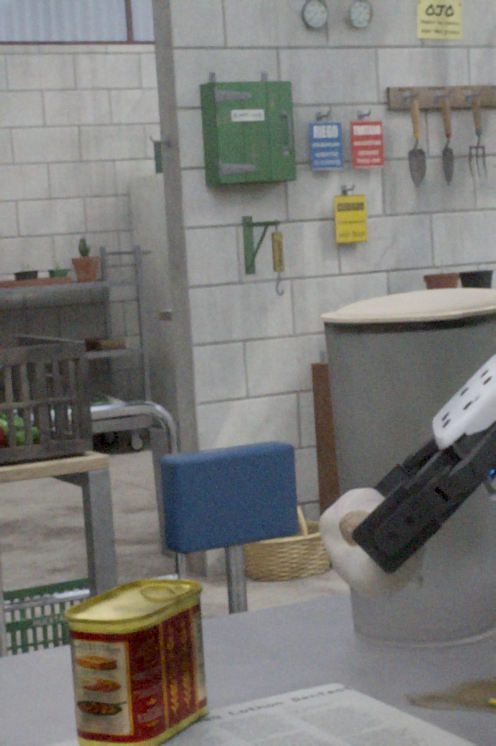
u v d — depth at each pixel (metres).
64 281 8.461
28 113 8.792
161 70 5.411
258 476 2.557
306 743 0.949
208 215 5.417
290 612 1.271
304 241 5.599
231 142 5.319
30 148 8.811
